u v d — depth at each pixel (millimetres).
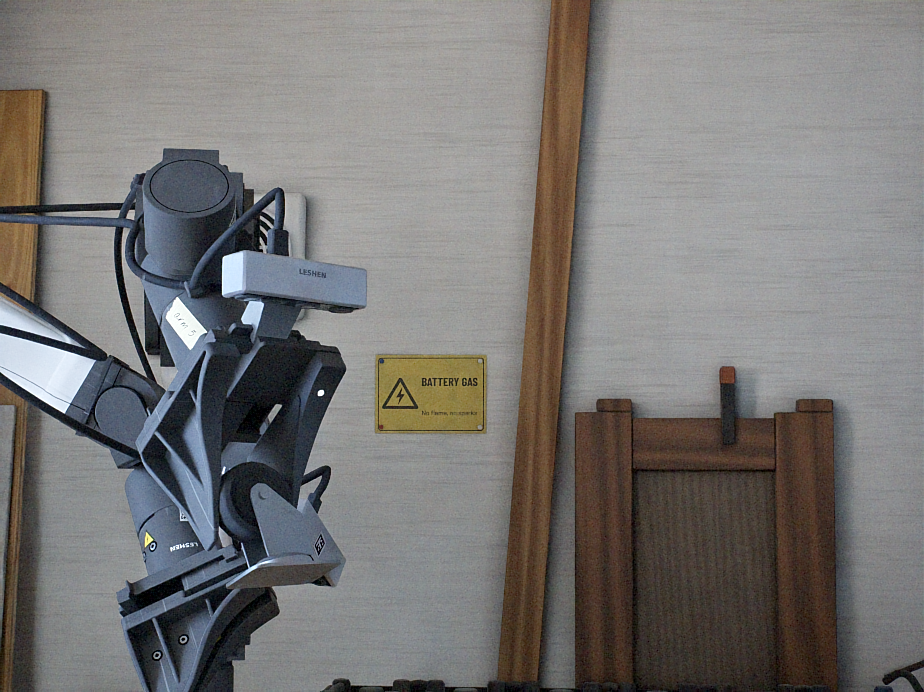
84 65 3072
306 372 987
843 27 2972
